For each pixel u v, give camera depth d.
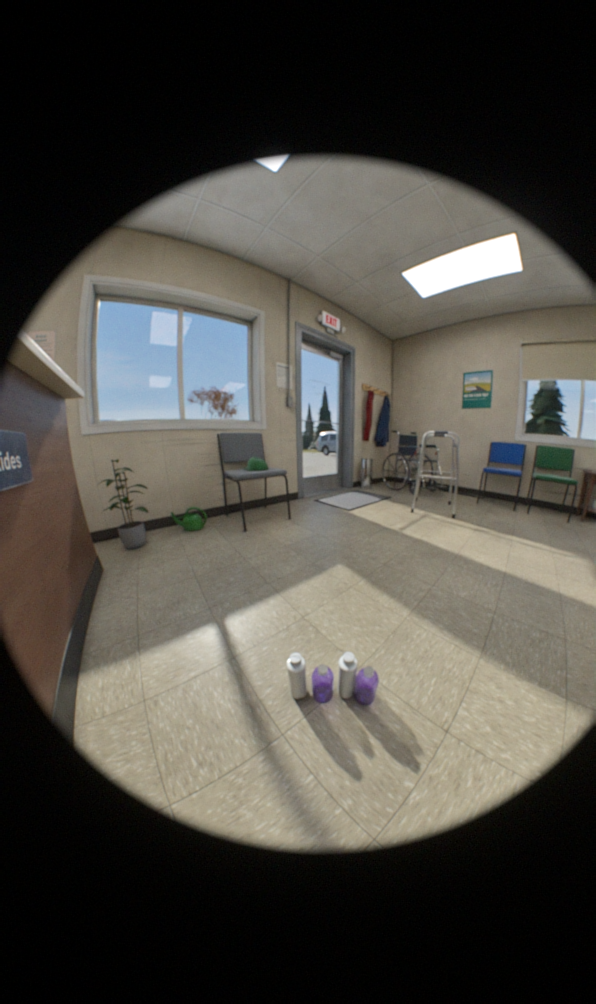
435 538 1.548
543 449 2.119
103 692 0.417
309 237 1.362
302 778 0.319
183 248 1.215
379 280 1.932
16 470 0.377
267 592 0.977
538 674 0.476
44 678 0.285
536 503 2.368
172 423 1.618
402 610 0.852
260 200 0.944
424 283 1.874
